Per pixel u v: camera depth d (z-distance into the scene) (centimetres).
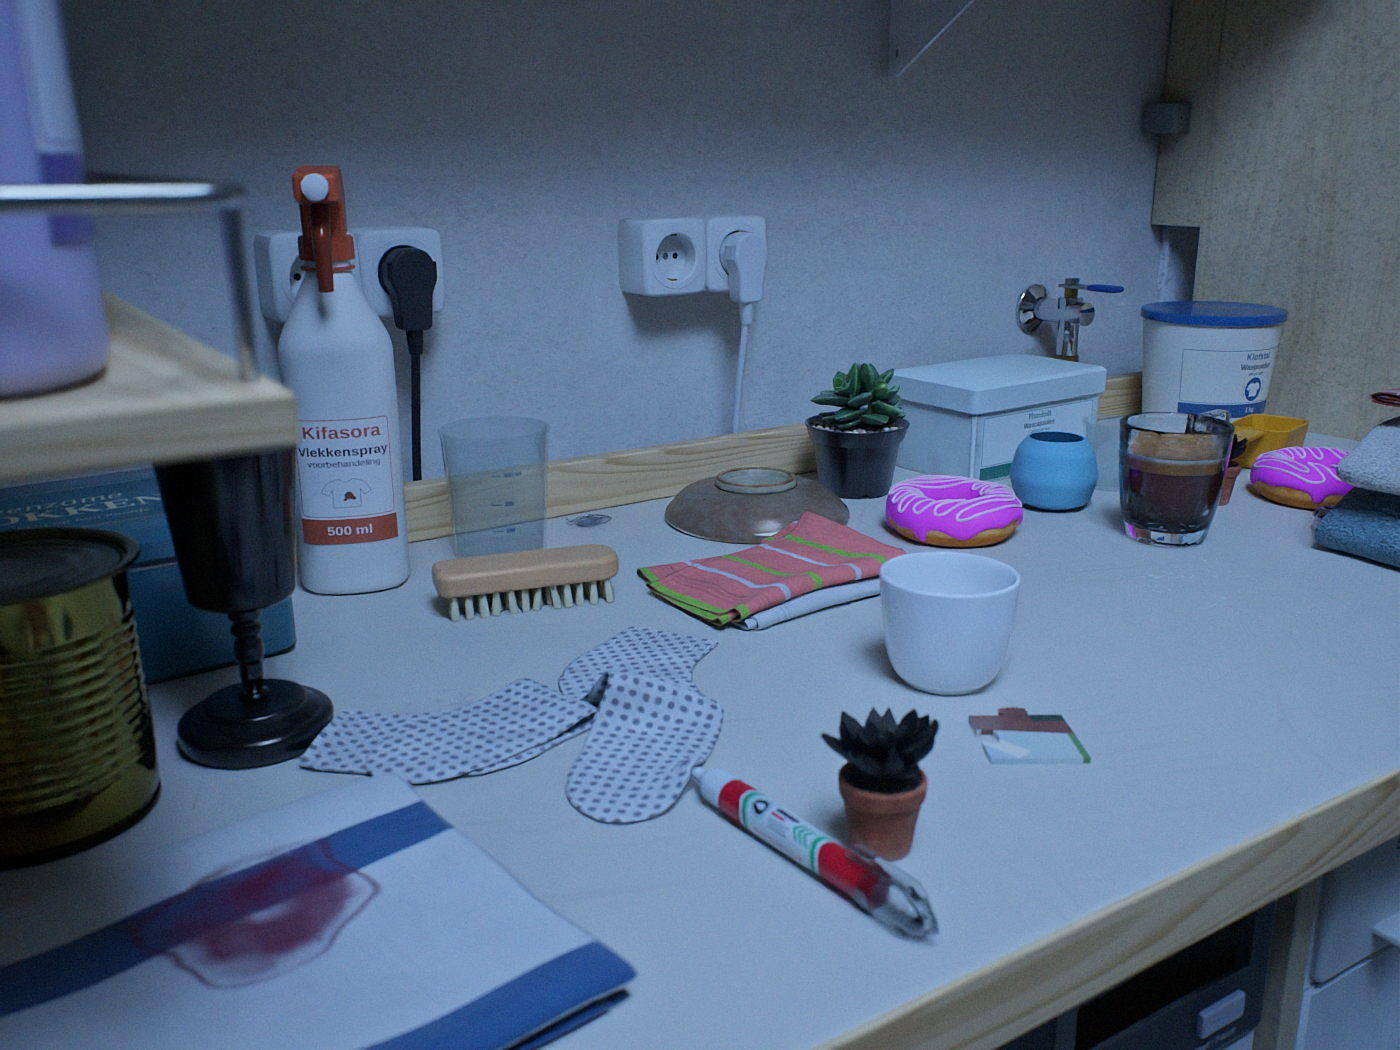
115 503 72.2
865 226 119.3
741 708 65.9
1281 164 127.6
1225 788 57.5
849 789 50.7
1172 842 53.0
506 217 99.1
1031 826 54.3
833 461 104.8
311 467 80.3
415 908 46.8
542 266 101.8
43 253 28.3
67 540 57.0
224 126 86.3
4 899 49.6
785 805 56.1
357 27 89.6
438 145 94.8
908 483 96.4
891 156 119.1
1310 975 70.4
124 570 53.7
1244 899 54.0
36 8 27.7
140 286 85.8
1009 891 49.6
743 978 44.4
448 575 77.4
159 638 68.6
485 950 44.1
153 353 35.3
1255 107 128.9
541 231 101.1
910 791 50.5
